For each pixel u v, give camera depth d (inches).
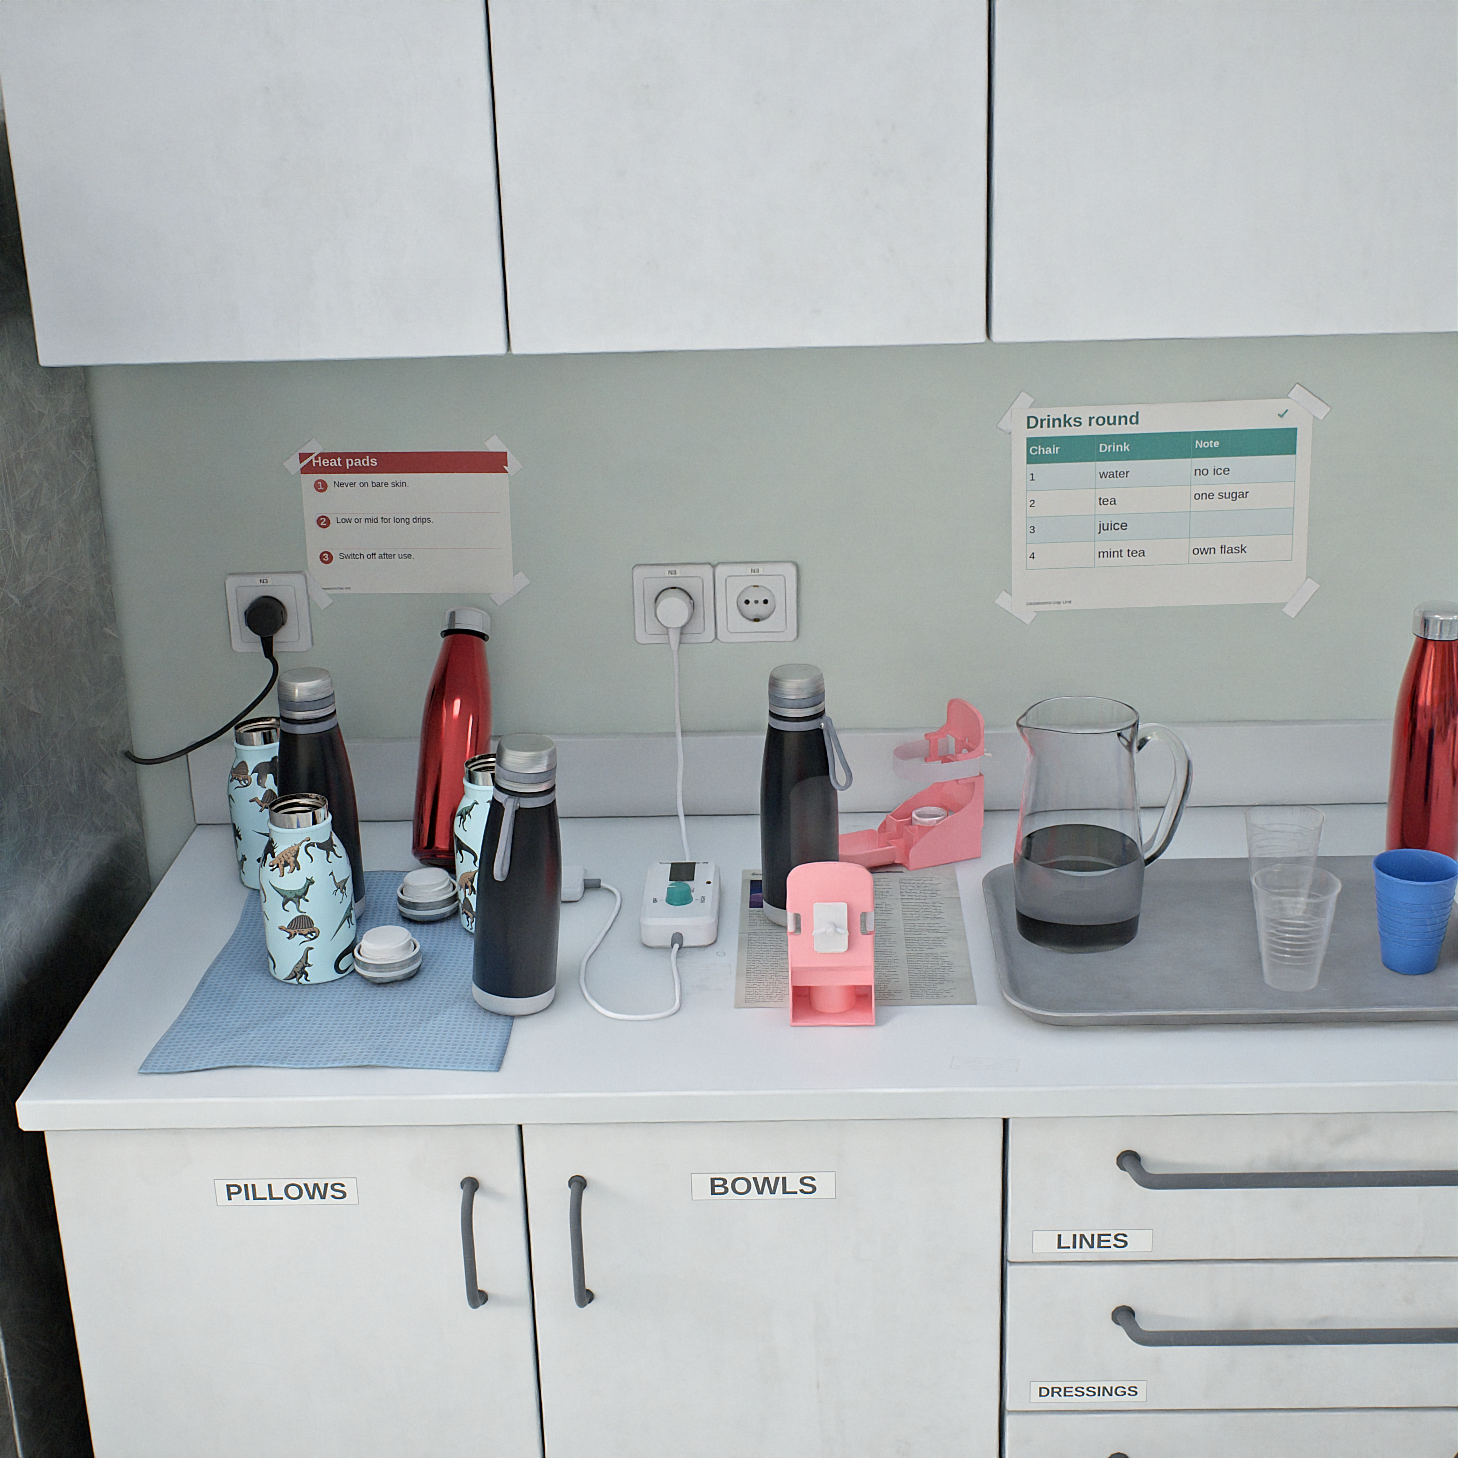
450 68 70.88
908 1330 75.35
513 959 75.61
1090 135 71.11
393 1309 75.55
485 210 72.36
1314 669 91.18
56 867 82.62
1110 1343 75.33
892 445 88.45
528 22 70.35
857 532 89.68
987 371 87.36
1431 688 83.15
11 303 79.07
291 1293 75.43
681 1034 75.24
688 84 70.87
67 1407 82.68
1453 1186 72.97
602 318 73.46
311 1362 76.36
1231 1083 71.14
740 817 92.99
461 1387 76.56
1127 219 71.97
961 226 72.17
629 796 92.95
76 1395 83.70
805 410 88.05
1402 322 72.88
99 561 88.28
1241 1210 73.46
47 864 81.66
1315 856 85.40
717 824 92.35
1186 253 72.29
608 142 71.54
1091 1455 76.89
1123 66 70.37
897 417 88.06
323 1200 74.15
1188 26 69.92
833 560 90.10
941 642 91.17
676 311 73.32
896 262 72.61
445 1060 73.85
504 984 75.96
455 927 83.61
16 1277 77.73
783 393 87.84
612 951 81.39
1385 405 87.44
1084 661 91.30
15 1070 78.02
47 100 71.51
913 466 88.71
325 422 88.67
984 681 91.70
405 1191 73.97
